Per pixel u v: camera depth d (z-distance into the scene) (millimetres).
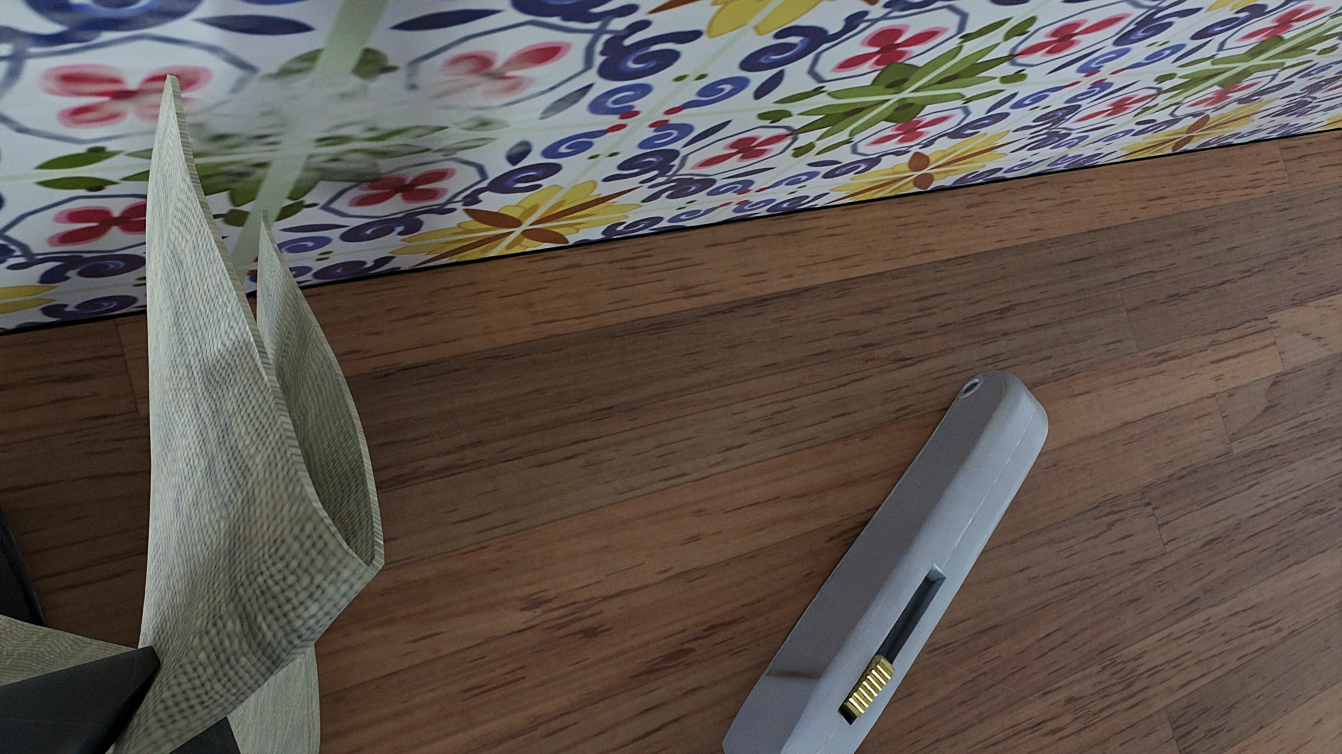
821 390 314
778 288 314
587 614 269
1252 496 395
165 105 110
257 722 141
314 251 226
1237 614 379
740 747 266
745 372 304
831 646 270
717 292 304
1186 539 374
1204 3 226
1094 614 348
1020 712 326
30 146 143
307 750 209
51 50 121
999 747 320
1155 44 248
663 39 166
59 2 112
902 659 269
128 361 232
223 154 163
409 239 237
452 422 262
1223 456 391
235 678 73
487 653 256
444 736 247
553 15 147
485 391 267
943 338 340
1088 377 367
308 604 72
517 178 215
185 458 87
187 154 99
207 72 136
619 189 244
